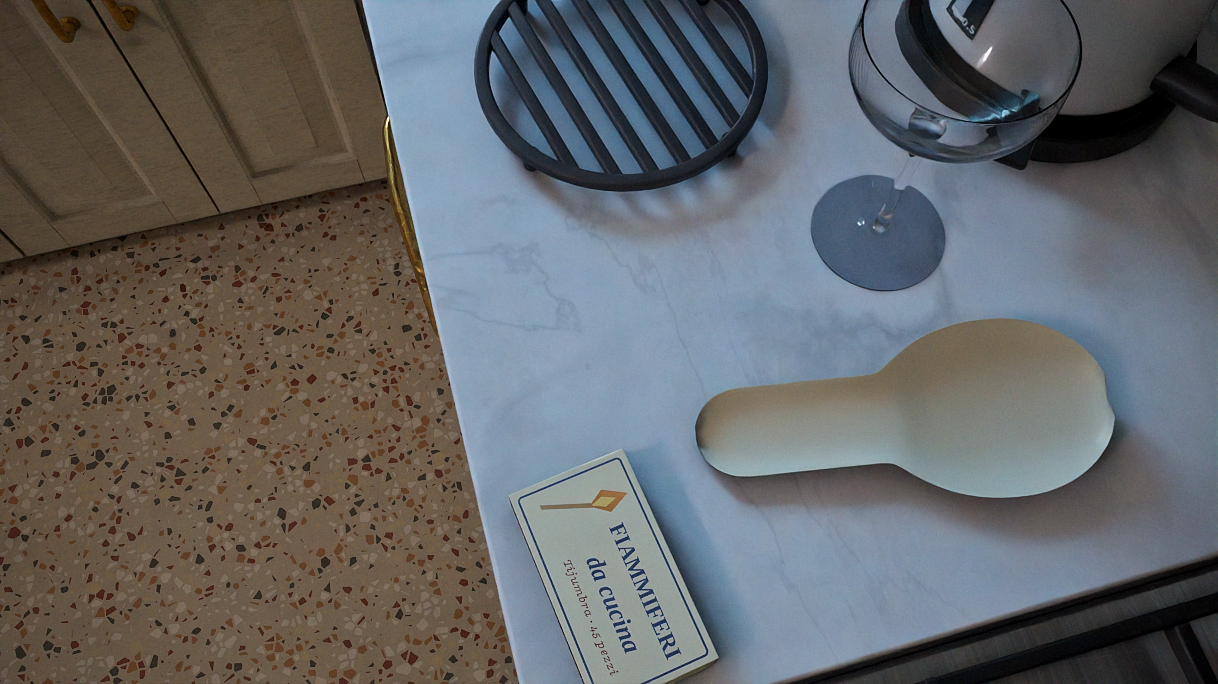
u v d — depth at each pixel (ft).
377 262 5.327
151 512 4.770
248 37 4.099
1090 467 1.823
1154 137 2.118
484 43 2.122
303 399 5.010
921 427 1.824
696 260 1.985
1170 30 1.839
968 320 1.939
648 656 1.610
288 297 5.237
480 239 1.998
